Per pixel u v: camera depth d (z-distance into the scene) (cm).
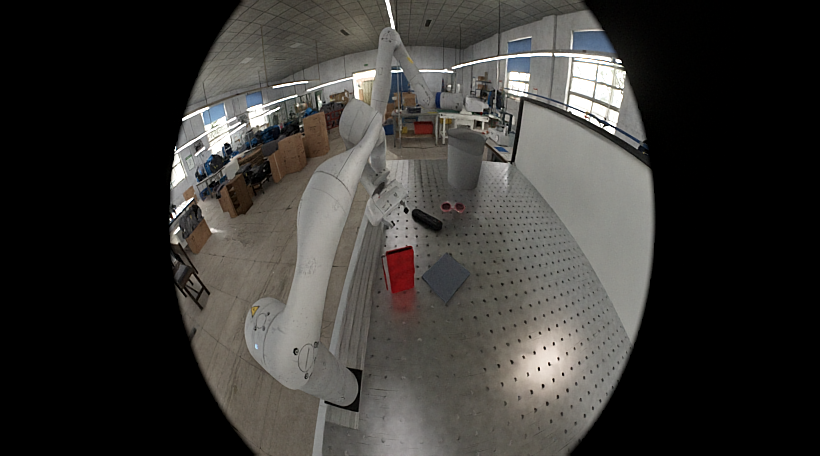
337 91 1145.7
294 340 14.9
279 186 334.6
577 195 68.7
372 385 38.0
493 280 61.3
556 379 30.5
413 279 59.0
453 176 108.8
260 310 15.3
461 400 34.2
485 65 751.6
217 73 262.0
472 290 59.2
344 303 56.9
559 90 316.8
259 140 504.7
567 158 74.6
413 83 67.8
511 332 45.9
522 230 80.4
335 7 327.9
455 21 522.8
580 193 66.1
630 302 28.1
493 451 22.6
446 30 653.0
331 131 711.5
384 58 61.1
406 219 89.7
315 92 1145.9
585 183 61.4
